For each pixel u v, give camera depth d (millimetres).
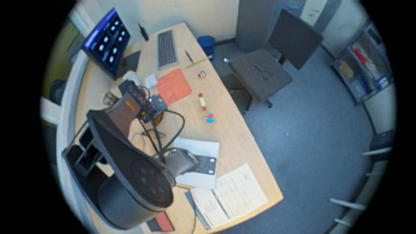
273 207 926
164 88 589
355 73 1307
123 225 56
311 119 1276
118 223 53
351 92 1338
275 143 1192
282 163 1107
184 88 585
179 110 544
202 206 387
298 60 794
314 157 1097
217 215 371
